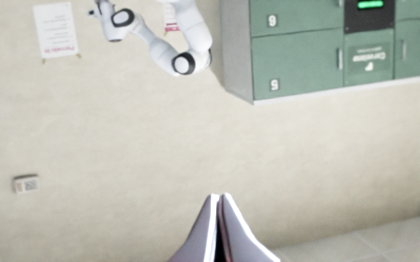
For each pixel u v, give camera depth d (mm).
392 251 4015
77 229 3653
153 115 3609
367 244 4140
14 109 3341
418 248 4003
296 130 3951
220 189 3891
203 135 3749
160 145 3676
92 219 3666
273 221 4088
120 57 3450
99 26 3365
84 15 3323
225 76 3638
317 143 4030
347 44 3334
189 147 3741
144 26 2755
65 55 3347
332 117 4012
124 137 3588
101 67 3431
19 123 3370
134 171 3668
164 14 3461
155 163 3697
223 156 3833
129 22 2643
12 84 3301
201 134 3743
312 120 3969
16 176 3446
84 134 3506
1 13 3185
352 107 4041
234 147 3840
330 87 3370
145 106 3578
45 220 3573
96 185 3615
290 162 4003
